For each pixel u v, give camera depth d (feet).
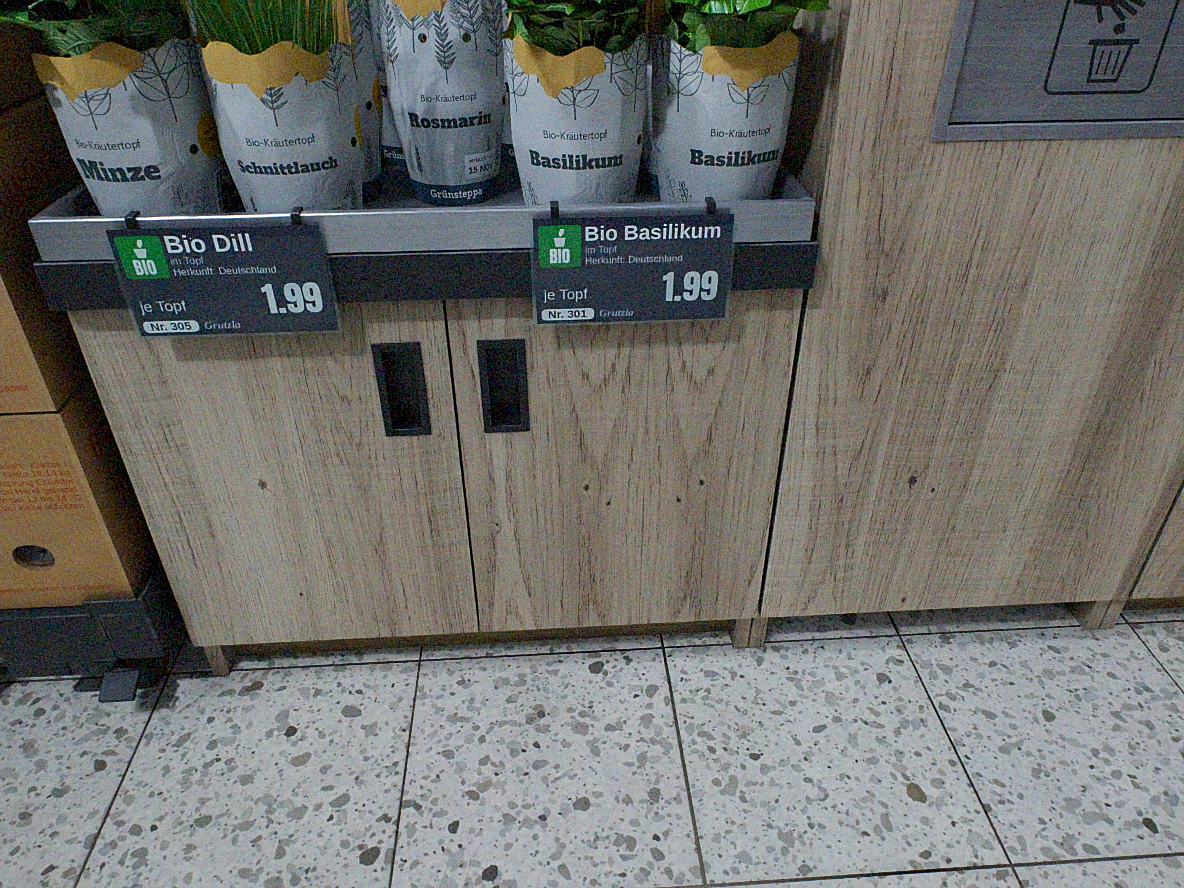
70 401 2.553
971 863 2.716
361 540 2.937
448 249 2.318
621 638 3.516
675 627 3.515
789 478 2.911
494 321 2.513
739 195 2.378
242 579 2.999
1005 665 3.391
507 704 3.239
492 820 2.844
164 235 2.219
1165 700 3.246
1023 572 3.236
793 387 2.721
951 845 2.766
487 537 2.967
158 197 2.281
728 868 2.704
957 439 2.867
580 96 2.175
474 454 2.771
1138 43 2.213
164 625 3.032
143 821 2.844
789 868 2.704
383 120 3.136
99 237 2.236
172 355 2.505
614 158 2.302
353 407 2.643
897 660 3.415
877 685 3.310
